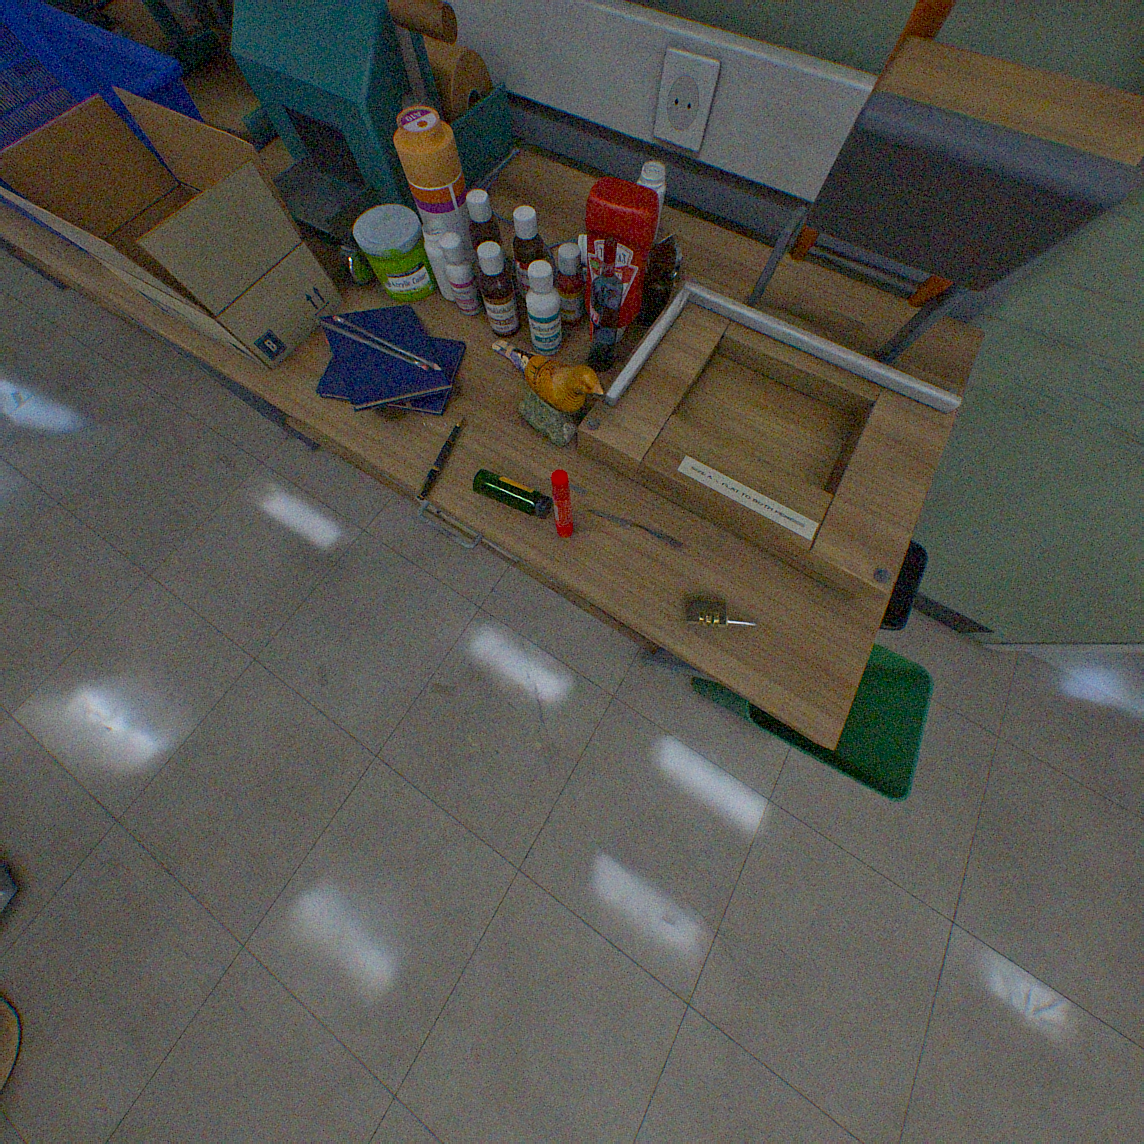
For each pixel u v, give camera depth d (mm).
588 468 448
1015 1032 918
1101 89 197
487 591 1268
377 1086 894
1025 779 1087
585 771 1099
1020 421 623
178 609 1254
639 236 367
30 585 1282
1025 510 749
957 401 395
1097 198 195
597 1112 878
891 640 1211
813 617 392
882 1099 883
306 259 468
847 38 407
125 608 1255
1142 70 338
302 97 465
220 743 1126
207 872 1027
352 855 1037
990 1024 923
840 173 247
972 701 1153
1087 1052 906
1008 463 690
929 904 997
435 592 1268
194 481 1404
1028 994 940
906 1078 894
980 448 695
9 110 623
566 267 442
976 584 996
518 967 961
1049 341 522
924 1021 925
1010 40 360
